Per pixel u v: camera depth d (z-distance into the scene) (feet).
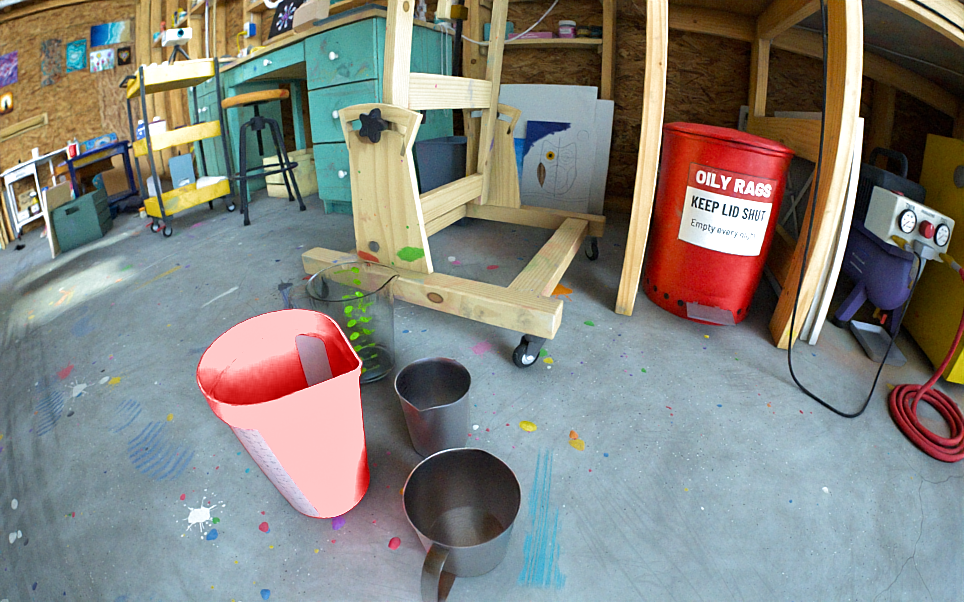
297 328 1.200
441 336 2.238
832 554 0.741
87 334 1.980
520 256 3.345
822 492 1.013
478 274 3.012
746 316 2.340
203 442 1.355
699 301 2.253
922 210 1.307
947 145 1.245
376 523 1.141
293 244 3.701
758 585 0.765
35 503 0.639
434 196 2.529
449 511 1.204
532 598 0.895
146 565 0.726
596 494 1.254
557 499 1.248
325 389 0.866
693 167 1.994
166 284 2.845
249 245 3.725
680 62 3.881
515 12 4.481
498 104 2.984
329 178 4.342
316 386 0.844
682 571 0.905
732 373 1.825
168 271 3.123
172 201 4.087
